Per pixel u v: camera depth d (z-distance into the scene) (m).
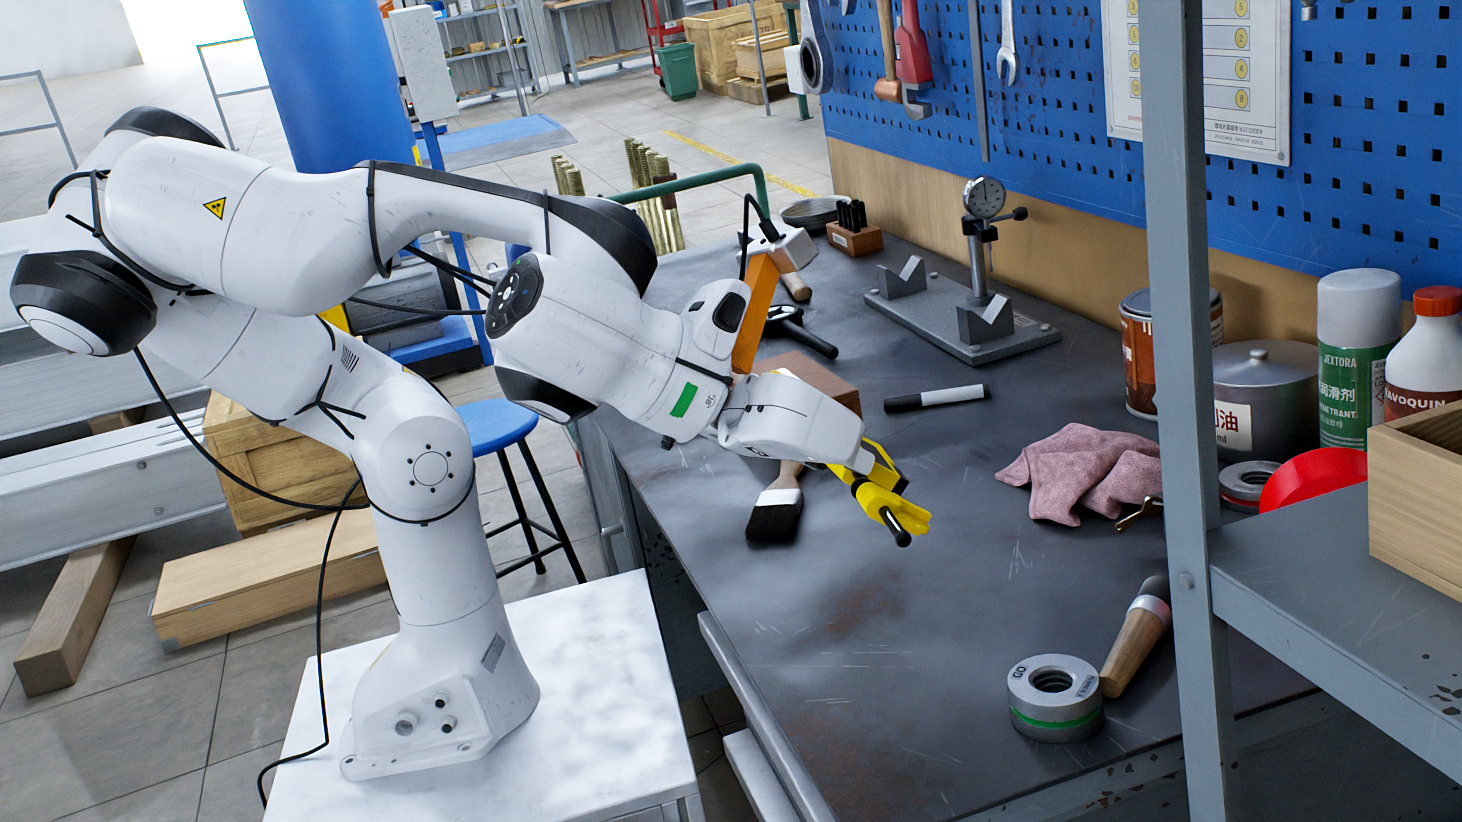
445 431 1.239
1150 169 0.700
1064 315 1.836
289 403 1.237
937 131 2.080
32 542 3.719
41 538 3.722
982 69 1.801
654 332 0.956
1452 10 1.101
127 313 1.059
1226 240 1.441
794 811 1.347
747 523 1.413
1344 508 0.783
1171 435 0.747
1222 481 1.259
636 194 2.697
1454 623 0.666
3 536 3.693
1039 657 1.026
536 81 13.344
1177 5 0.646
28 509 3.690
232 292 1.022
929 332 1.833
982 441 1.496
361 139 5.726
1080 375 1.624
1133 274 1.674
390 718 1.381
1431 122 1.146
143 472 3.746
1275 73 1.302
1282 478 1.092
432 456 1.228
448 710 1.379
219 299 1.186
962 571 1.233
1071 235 1.798
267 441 3.603
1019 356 1.723
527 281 0.926
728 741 1.477
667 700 1.400
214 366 1.202
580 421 2.482
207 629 3.275
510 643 1.420
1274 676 1.010
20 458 3.891
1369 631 0.670
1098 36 1.581
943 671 1.088
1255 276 1.445
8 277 4.602
